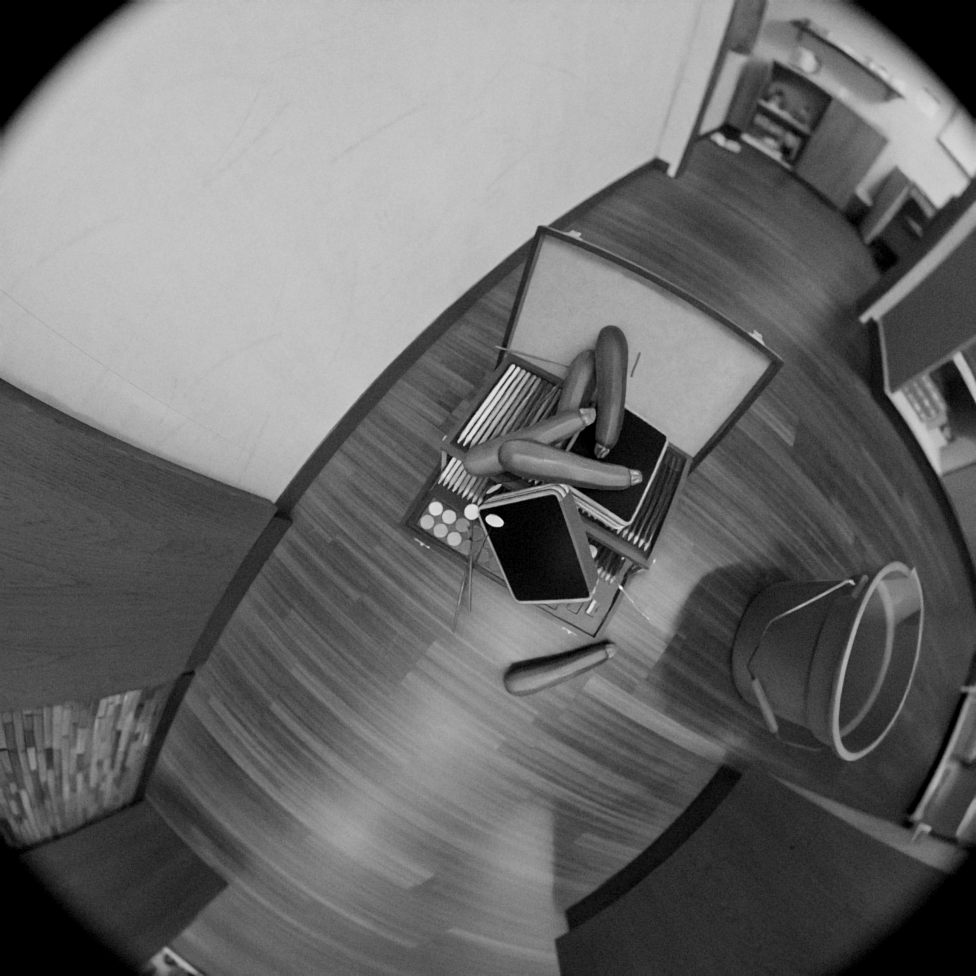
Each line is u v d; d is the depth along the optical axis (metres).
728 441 0.635
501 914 0.376
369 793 0.477
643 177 0.900
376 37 0.126
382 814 0.464
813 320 0.738
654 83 0.457
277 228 0.256
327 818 0.454
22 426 0.092
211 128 0.112
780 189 1.012
